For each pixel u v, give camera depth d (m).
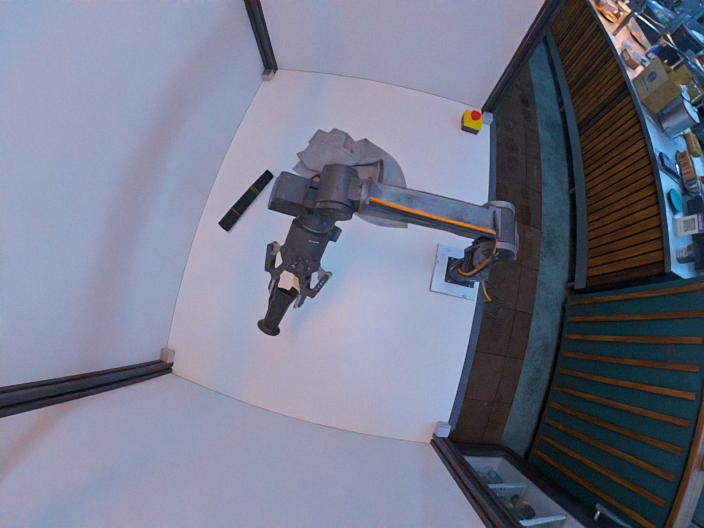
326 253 0.842
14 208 0.229
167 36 0.427
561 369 1.337
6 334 0.228
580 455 0.907
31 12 0.139
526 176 1.755
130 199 0.519
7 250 0.227
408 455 0.634
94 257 0.439
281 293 0.521
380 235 0.855
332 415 0.751
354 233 0.855
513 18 0.531
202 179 0.809
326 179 0.384
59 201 0.321
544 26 0.488
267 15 0.709
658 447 0.526
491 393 1.476
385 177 0.864
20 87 0.177
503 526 0.286
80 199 0.371
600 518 0.494
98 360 0.468
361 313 0.810
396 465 0.569
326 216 0.416
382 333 0.800
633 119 0.982
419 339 0.798
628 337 0.900
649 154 0.873
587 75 1.385
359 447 0.643
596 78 1.284
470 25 0.613
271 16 0.713
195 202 0.806
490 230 0.384
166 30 0.415
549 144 1.825
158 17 0.372
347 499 0.400
